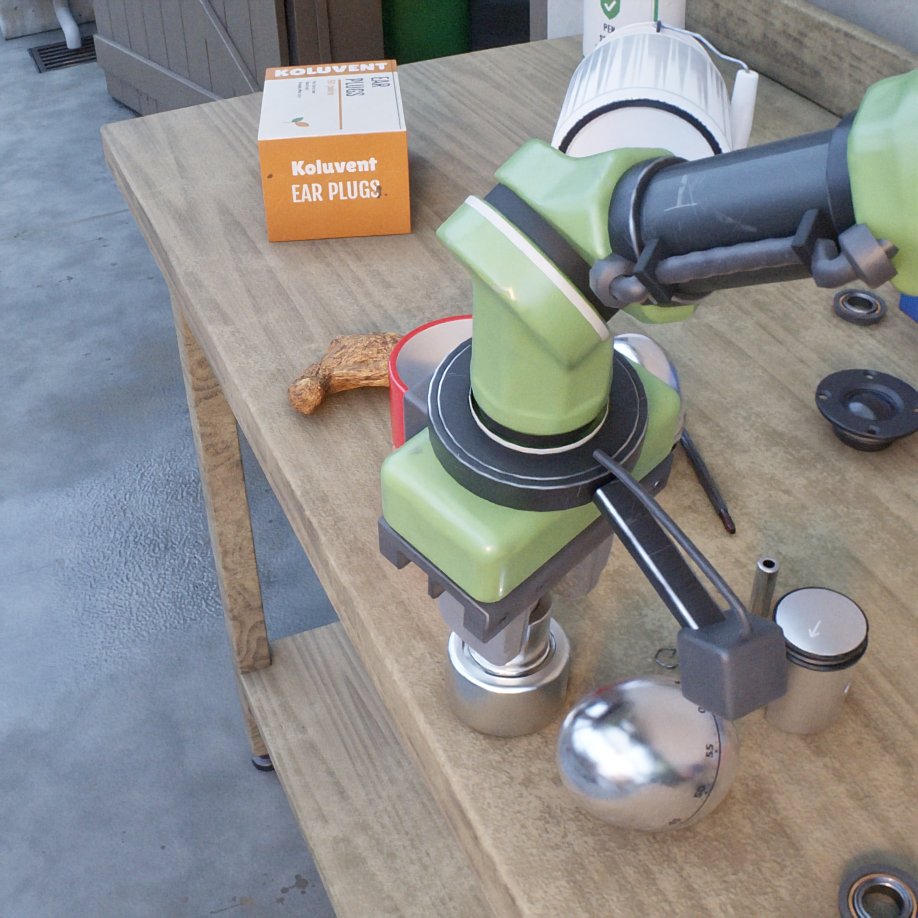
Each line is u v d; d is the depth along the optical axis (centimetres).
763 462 60.8
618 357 38.4
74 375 233.7
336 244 84.1
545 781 46.2
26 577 187.5
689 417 64.5
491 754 47.7
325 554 59.2
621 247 28.2
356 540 59.2
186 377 118.7
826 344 68.9
